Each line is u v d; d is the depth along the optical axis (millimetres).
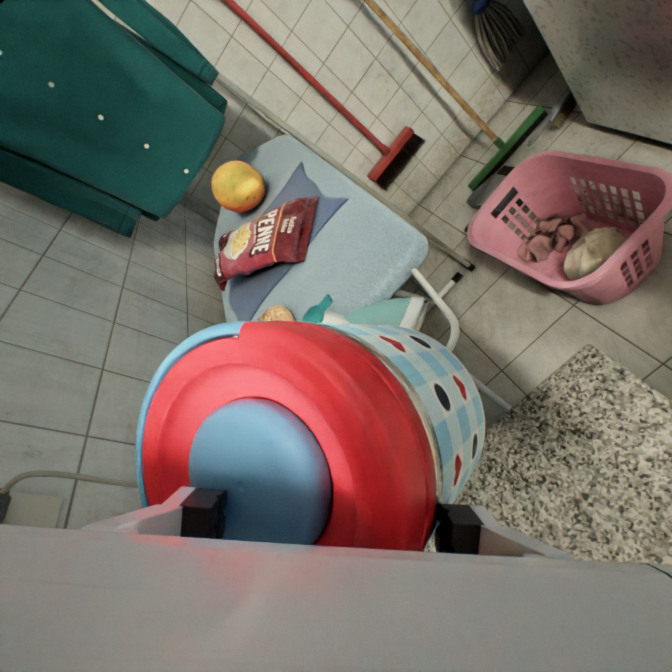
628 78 1003
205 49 1319
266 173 981
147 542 75
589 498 229
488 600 66
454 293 1549
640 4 771
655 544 200
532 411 272
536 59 1689
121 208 929
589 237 1090
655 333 993
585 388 253
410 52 1520
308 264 614
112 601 59
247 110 1469
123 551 72
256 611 59
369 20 1414
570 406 255
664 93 951
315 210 672
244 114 1474
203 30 1287
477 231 1258
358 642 55
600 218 1195
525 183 1233
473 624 60
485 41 1515
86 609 57
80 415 543
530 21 1585
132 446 557
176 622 56
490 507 268
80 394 569
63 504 440
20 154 827
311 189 721
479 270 1499
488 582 71
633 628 61
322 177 707
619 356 1034
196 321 942
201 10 1254
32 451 464
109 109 806
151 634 53
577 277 1145
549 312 1226
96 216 923
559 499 240
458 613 62
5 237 735
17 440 462
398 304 395
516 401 1196
